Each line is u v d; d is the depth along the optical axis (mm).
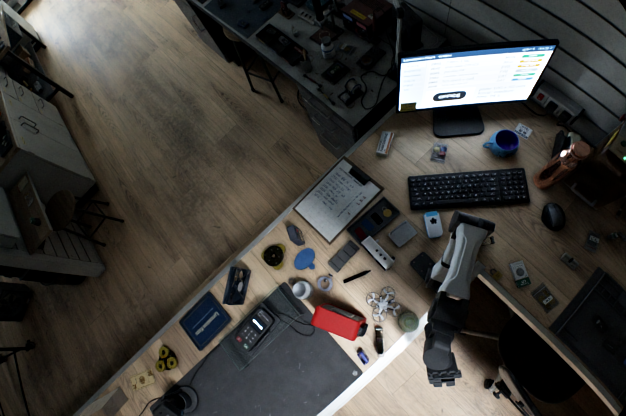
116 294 2346
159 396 1238
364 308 1163
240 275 1303
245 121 2501
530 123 1205
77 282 2402
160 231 2403
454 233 846
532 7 918
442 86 1079
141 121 2758
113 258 2438
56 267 2030
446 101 1155
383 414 1750
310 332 1179
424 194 1205
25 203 1949
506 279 1081
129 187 2588
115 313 2304
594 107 997
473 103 1160
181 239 2344
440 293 722
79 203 2604
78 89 3117
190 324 1287
